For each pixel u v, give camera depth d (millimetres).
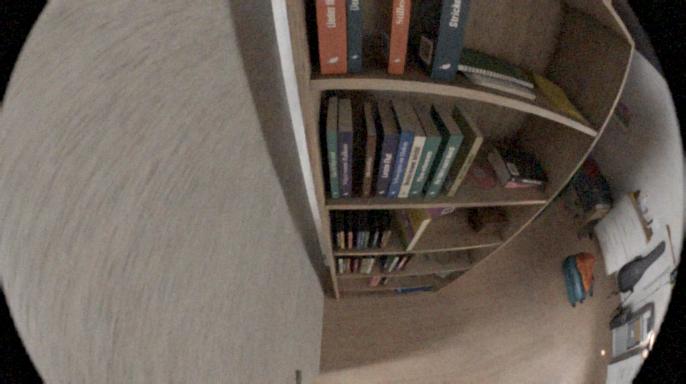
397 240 750
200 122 207
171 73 144
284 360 489
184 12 129
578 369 601
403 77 266
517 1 249
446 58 242
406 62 310
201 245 217
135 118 114
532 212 547
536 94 289
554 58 327
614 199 1235
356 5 197
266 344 383
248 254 344
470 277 1522
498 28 333
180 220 182
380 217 703
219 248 256
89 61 51
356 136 646
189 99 181
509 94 263
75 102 51
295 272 672
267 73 385
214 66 212
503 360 1031
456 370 1079
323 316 1429
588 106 254
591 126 251
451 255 991
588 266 1030
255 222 378
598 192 1341
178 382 123
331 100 423
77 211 65
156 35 108
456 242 729
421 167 424
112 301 84
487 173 542
